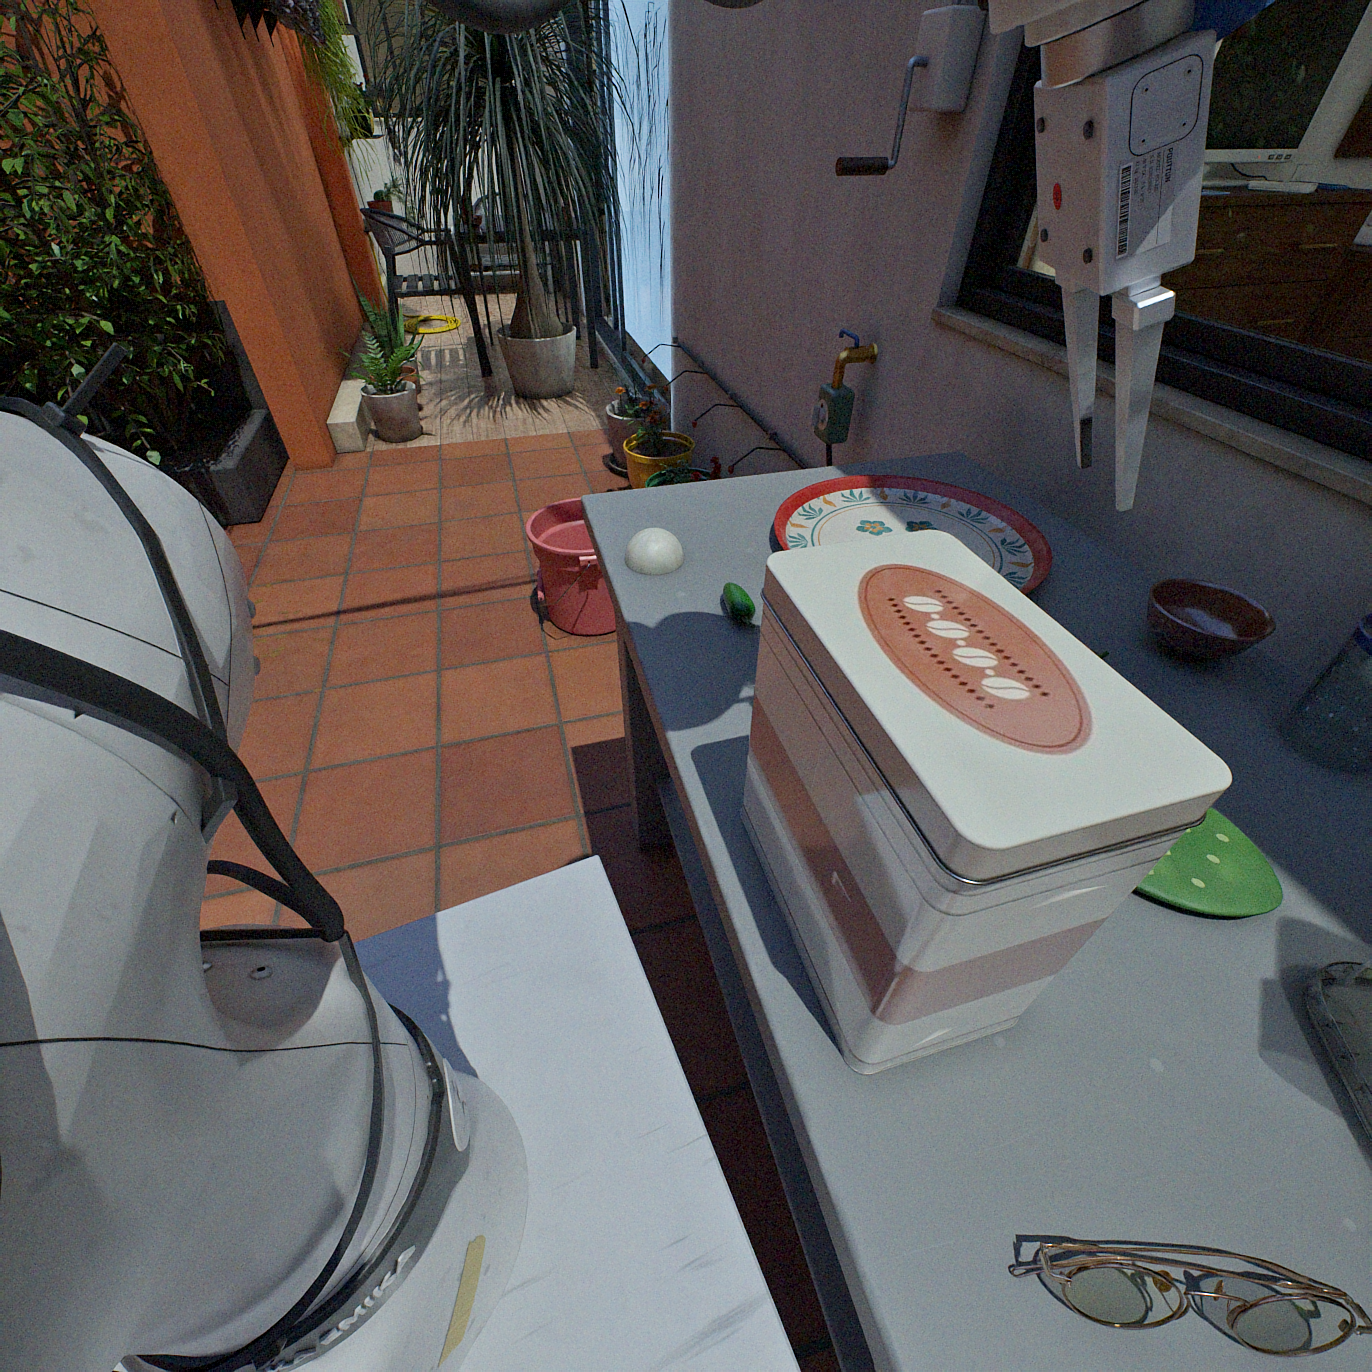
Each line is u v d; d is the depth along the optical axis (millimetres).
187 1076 116
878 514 862
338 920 205
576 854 1347
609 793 1467
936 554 353
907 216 1135
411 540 2325
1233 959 414
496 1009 417
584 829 1394
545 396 3460
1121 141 251
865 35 1157
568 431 3125
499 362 3974
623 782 1492
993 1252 307
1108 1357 281
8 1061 83
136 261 2003
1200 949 419
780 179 1554
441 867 1322
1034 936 284
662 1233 334
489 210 2632
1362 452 617
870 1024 326
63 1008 92
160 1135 105
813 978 397
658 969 1167
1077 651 289
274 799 1450
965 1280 299
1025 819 220
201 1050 123
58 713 111
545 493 2617
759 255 1742
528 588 2096
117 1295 97
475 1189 296
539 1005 419
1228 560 720
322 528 2388
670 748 554
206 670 146
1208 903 430
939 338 1112
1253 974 407
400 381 3008
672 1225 337
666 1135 366
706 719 575
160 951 114
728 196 1872
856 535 819
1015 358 959
